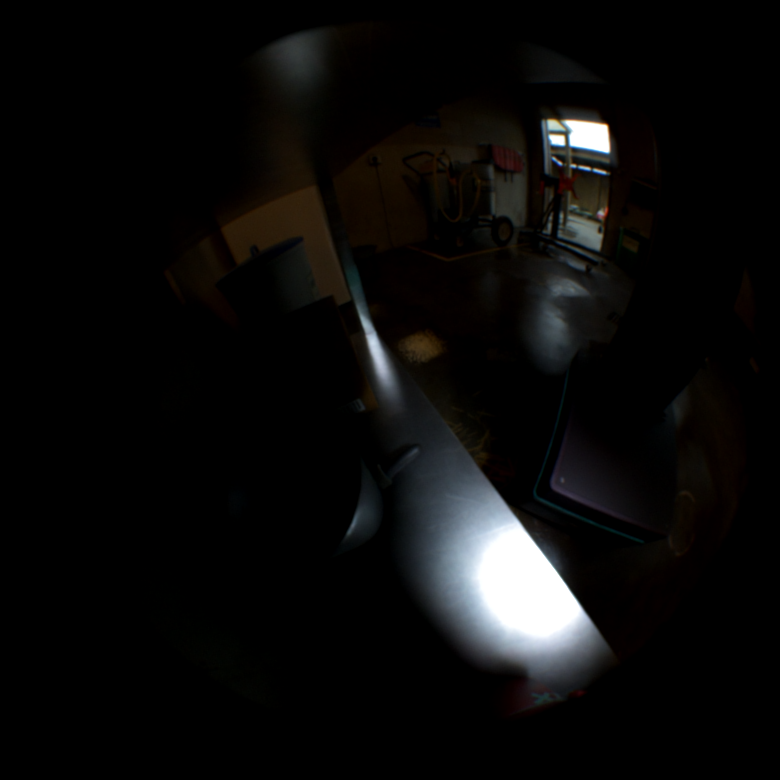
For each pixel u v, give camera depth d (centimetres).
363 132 11.3
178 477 24.1
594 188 414.7
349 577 27.9
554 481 30.2
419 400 52.7
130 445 14.5
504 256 164.9
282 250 56.3
